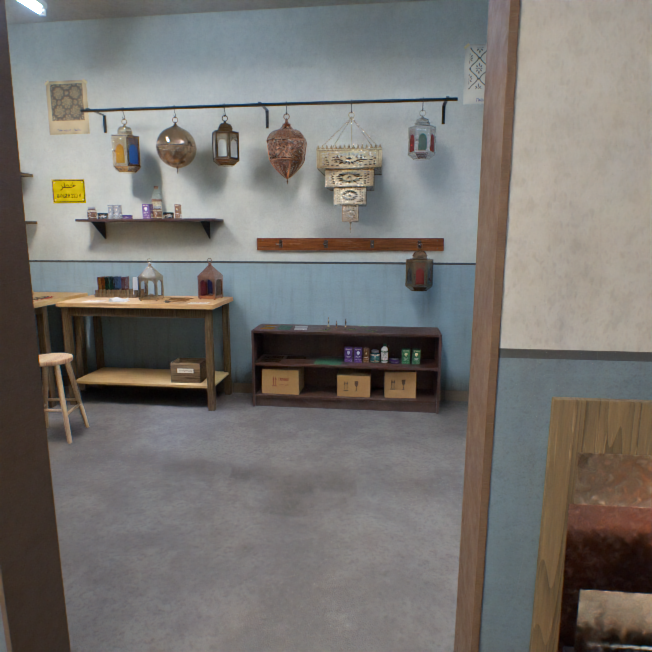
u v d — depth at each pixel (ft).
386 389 13.074
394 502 8.583
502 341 3.115
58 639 4.572
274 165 12.411
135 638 5.650
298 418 12.546
